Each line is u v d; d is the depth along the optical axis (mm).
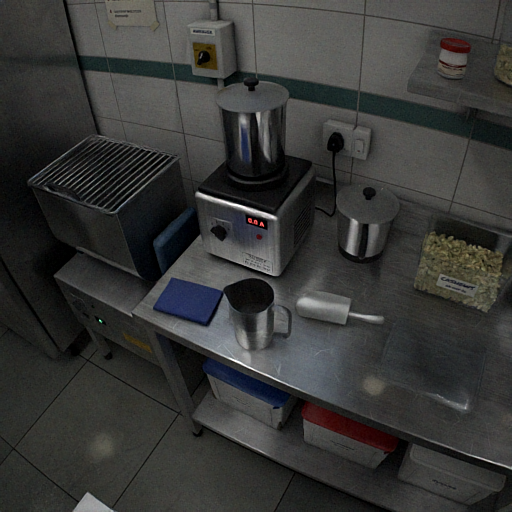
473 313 1009
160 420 1725
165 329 1035
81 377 1885
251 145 884
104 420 1726
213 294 1089
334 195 1232
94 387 1847
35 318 1636
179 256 1323
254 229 1029
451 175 1067
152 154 1339
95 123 1653
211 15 1077
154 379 1873
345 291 1090
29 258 1525
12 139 1303
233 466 1570
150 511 1440
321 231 1260
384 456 1209
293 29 1021
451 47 676
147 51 1288
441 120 986
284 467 1557
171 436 1671
